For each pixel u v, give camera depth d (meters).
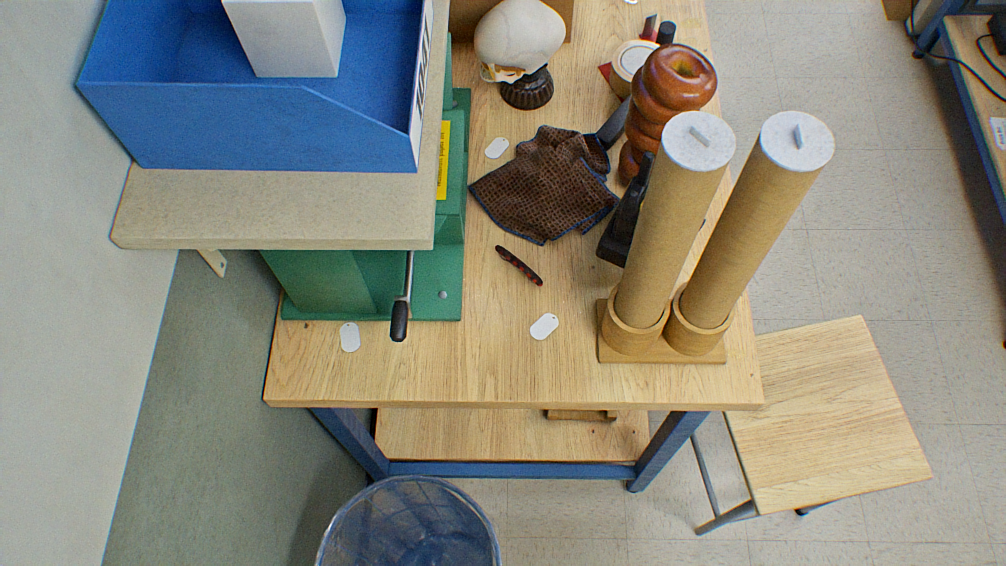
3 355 0.535
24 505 0.558
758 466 1.308
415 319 1.106
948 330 2.057
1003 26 2.238
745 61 2.518
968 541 1.804
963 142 2.349
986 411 1.951
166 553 0.784
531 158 1.212
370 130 0.635
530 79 1.259
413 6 0.771
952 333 2.053
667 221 0.749
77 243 0.624
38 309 0.573
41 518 0.578
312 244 0.672
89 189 0.640
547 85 1.281
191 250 0.840
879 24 2.586
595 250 1.165
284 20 0.674
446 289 1.124
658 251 0.806
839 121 2.395
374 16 0.781
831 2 2.638
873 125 2.385
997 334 2.049
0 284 0.531
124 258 0.698
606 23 1.387
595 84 1.320
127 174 0.702
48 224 0.585
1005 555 1.788
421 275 1.136
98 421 0.656
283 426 1.171
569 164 1.181
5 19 0.535
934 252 2.170
